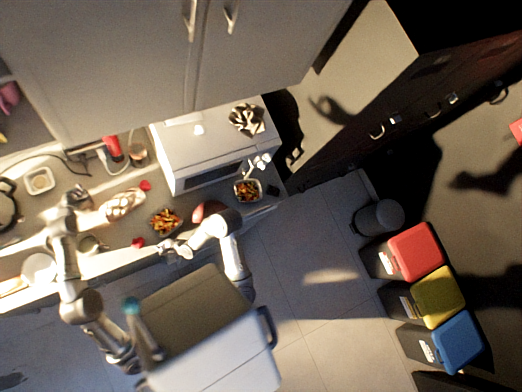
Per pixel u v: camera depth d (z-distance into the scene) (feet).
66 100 2.464
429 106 4.880
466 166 6.302
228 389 1.690
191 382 1.575
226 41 2.618
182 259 7.520
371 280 8.438
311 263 8.197
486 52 3.408
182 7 2.106
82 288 2.946
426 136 6.913
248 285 3.693
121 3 1.875
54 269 4.239
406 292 7.202
